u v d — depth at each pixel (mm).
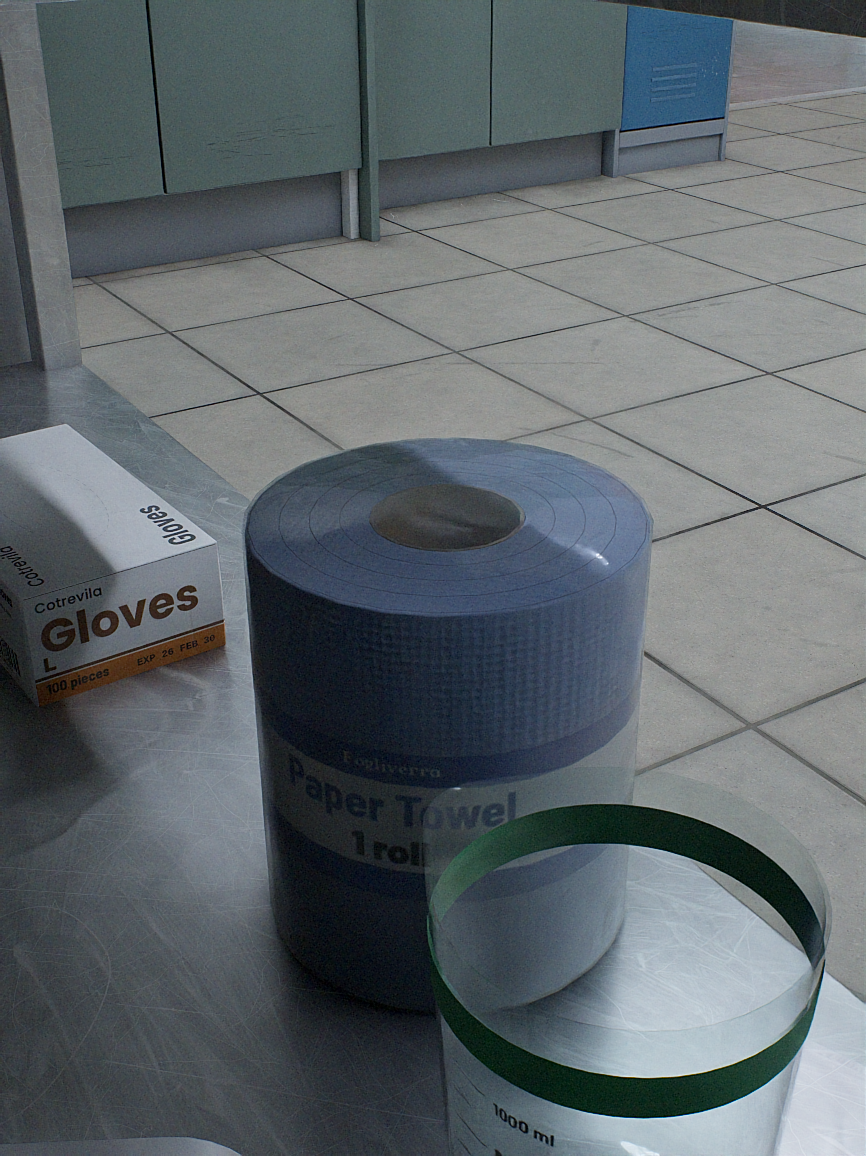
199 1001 591
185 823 697
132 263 2317
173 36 2155
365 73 2334
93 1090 549
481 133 2657
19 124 1190
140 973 605
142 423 1172
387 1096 545
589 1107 371
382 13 2453
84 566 791
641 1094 365
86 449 942
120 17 2101
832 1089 547
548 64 2675
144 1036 574
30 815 704
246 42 2220
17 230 1244
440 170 2711
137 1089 549
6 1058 564
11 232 1291
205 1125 534
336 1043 570
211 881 658
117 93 2144
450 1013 395
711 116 2975
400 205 2694
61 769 738
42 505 864
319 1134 530
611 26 2717
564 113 2739
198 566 816
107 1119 537
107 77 2126
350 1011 585
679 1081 363
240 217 2387
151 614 810
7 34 1157
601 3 2684
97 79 2120
